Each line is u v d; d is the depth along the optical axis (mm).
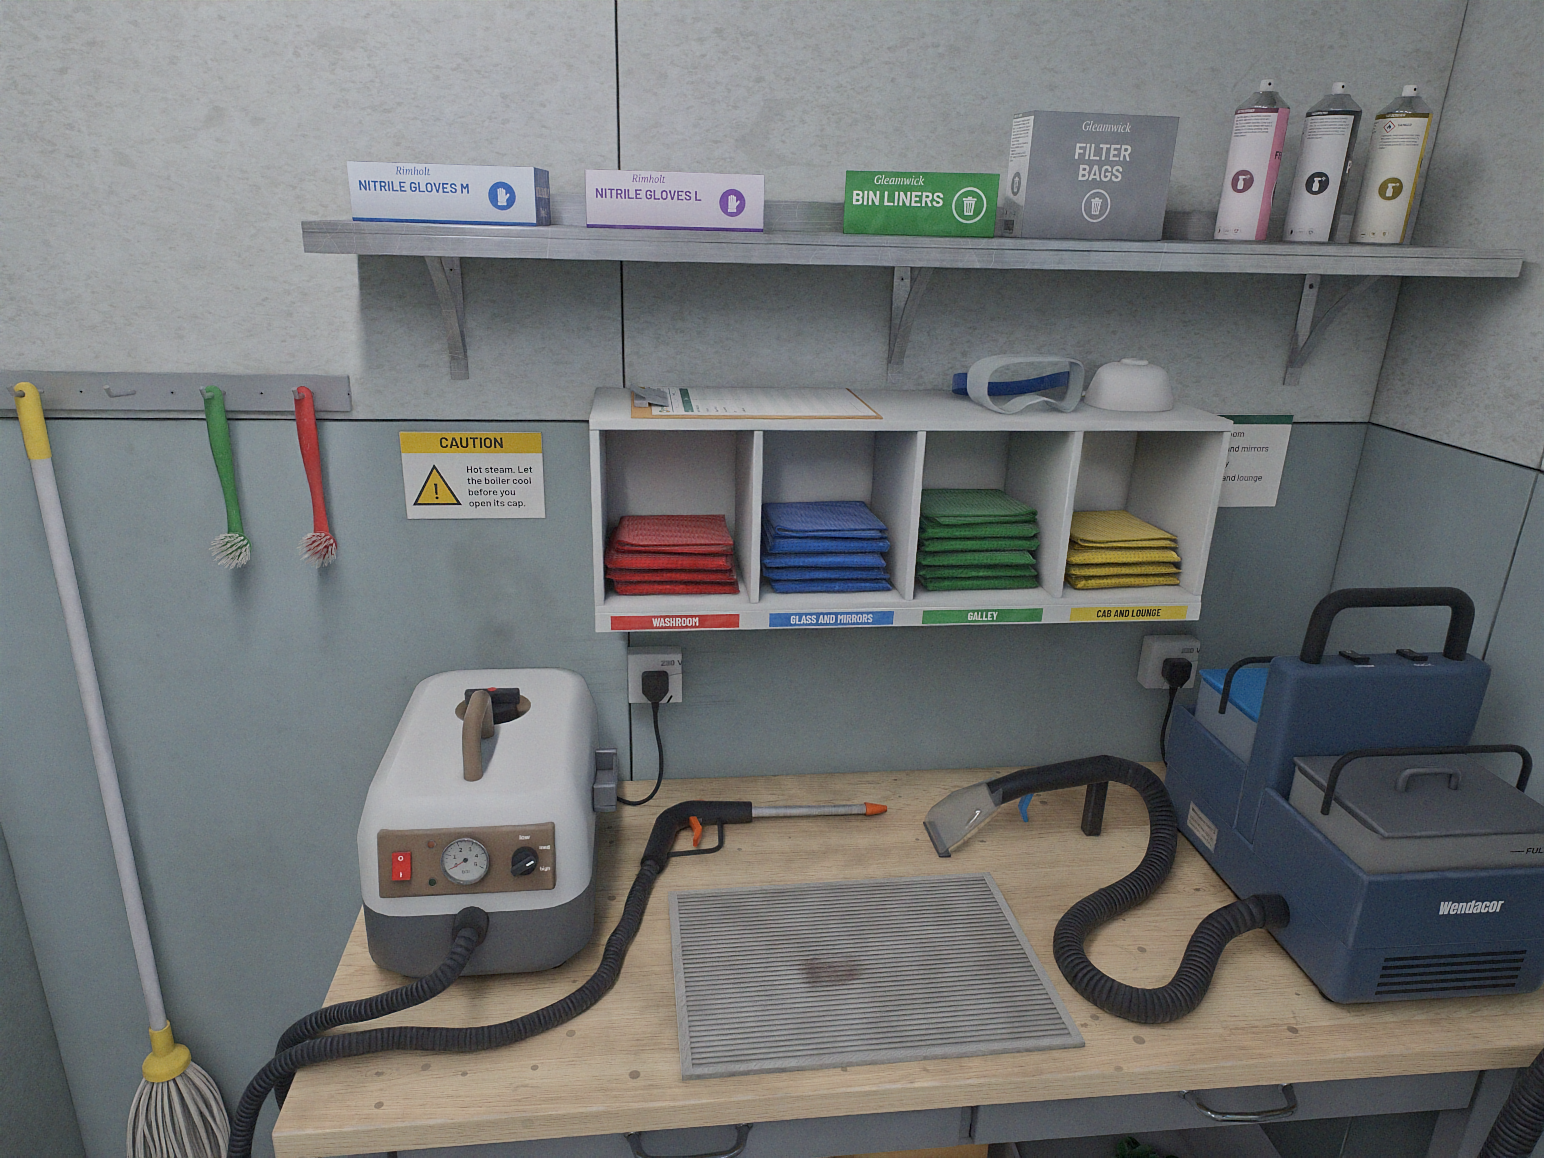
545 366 1456
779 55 1355
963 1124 1239
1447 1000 1263
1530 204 1339
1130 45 1401
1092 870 1493
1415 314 1536
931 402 1424
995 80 1396
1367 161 1391
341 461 1469
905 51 1371
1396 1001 1258
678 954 1289
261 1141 1863
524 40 1316
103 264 1348
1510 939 1213
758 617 1360
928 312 1492
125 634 1518
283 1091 1195
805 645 1652
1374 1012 1239
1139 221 1340
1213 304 1537
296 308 1393
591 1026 1183
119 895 1662
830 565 1379
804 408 1331
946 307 1493
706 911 1371
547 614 1583
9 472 1423
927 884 1439
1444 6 1431
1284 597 1723
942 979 1261
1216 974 1293
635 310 1444
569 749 1281
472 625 1575
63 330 1370
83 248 1339
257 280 1376
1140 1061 1156
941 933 1342
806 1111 1111
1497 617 1398
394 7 1287
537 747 1278
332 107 1317
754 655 1647
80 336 1375
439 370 1442
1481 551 1422
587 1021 1190
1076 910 1346
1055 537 1393
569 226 1292
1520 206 1354
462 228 1159
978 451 1563
